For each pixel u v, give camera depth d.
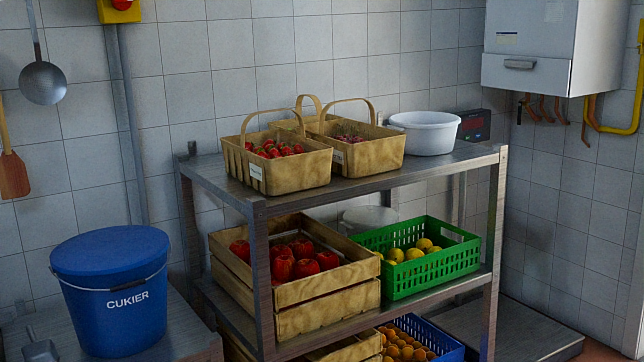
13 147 1.529
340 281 1.569
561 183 2.414
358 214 2.227
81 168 1.635
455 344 2.002
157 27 1.654
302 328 1.537
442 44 2.249
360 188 1.480
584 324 2.448
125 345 1.388
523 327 2.366
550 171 2.450
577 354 2.318
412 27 2.150
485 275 1.843
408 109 2.235
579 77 1.975
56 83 1.504
